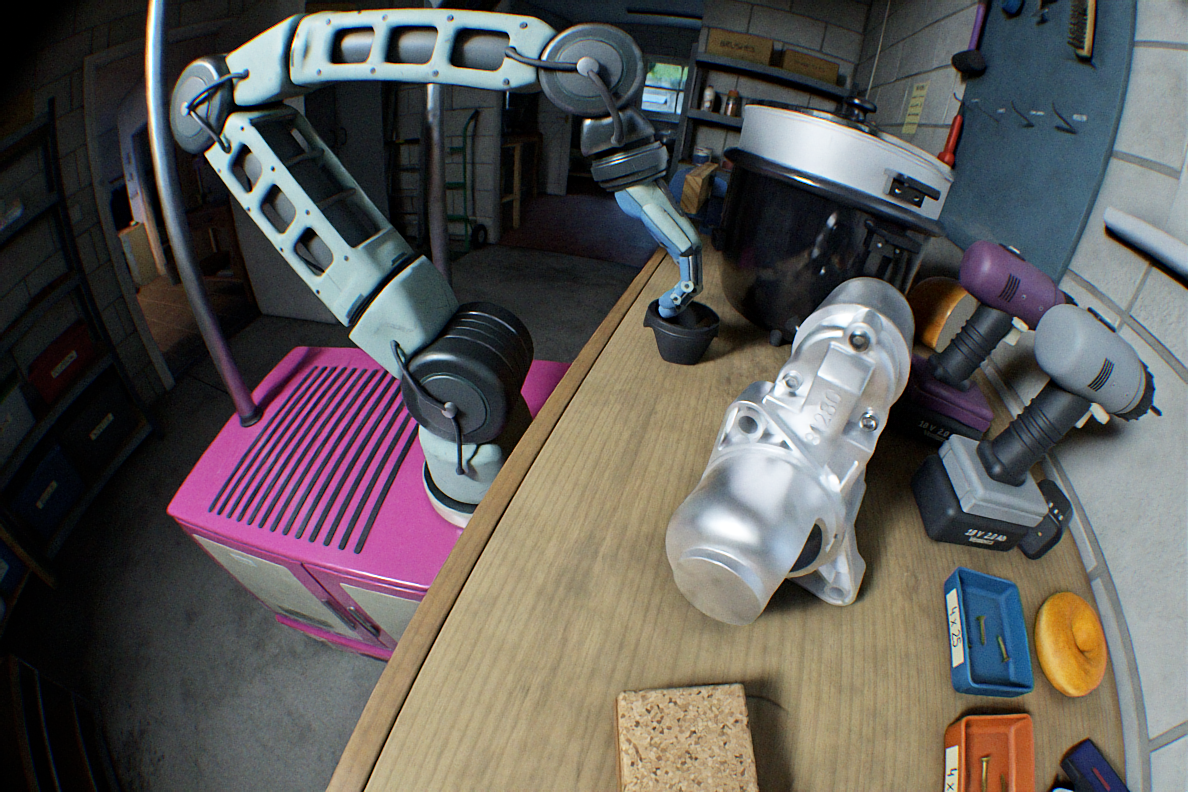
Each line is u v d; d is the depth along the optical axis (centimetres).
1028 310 25.8
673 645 22.0
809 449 20.3
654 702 17.1
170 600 77.0
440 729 16.7
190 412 134.9
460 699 18.1
